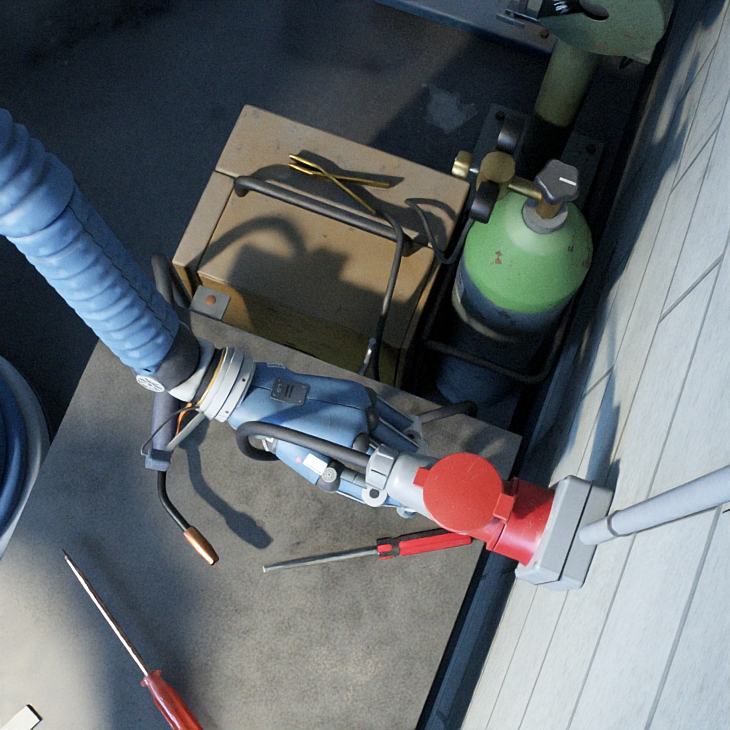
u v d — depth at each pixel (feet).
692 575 2.019
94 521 4.461
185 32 8.101
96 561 4.422
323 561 4.371
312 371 4.609
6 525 6.823
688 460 2.393
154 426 4.400
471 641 5.363
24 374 7.475
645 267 4.219
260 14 8.135
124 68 8.030
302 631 4.357
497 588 5.141
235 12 8.140
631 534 2.691
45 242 3.079
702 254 3.120
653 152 5.417
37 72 8.028
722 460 2.114
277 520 4.462
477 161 7.773
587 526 3.001
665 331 3.275
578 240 4.431
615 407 3.696
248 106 5.583
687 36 5.743
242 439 3.795
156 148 7.872
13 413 6.800
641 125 6.651
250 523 4.459
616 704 2.196
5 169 2.865
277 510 4.472
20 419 6.867
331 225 5.426
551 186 3.973
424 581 4.404
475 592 6.118
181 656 4.333
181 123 7.919
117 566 4.417
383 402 3.999
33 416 7.009
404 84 7.991
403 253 5.347
